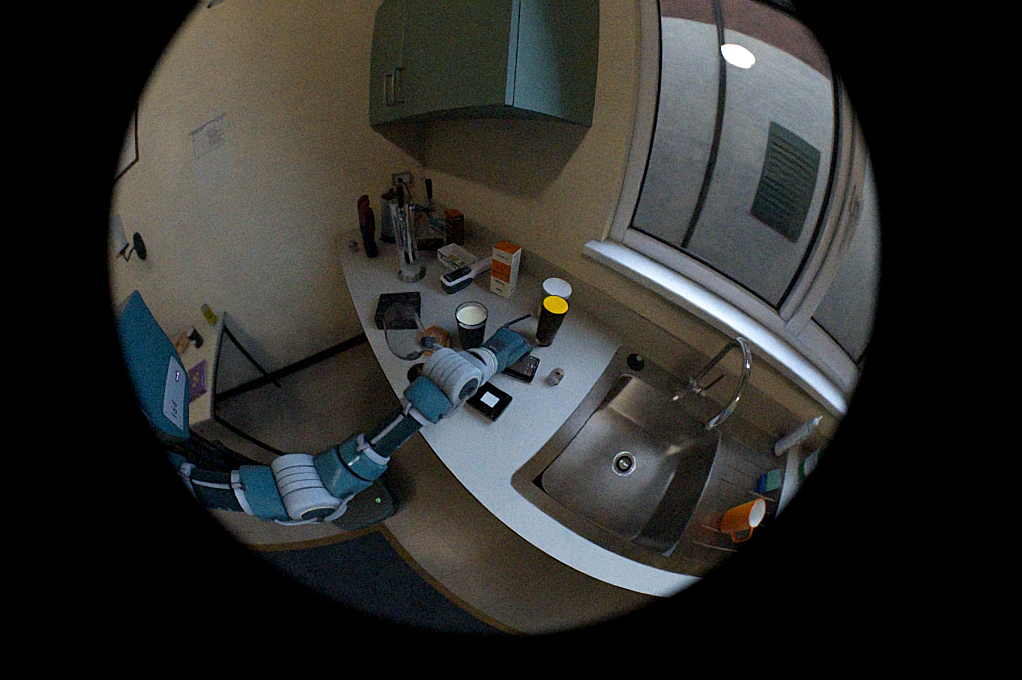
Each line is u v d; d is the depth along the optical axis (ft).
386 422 0.711
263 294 2.555
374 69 2.250
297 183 2.515
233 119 1.200
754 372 0.817
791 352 0.505
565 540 0.446
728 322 0.993
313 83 1.937
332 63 1.958
